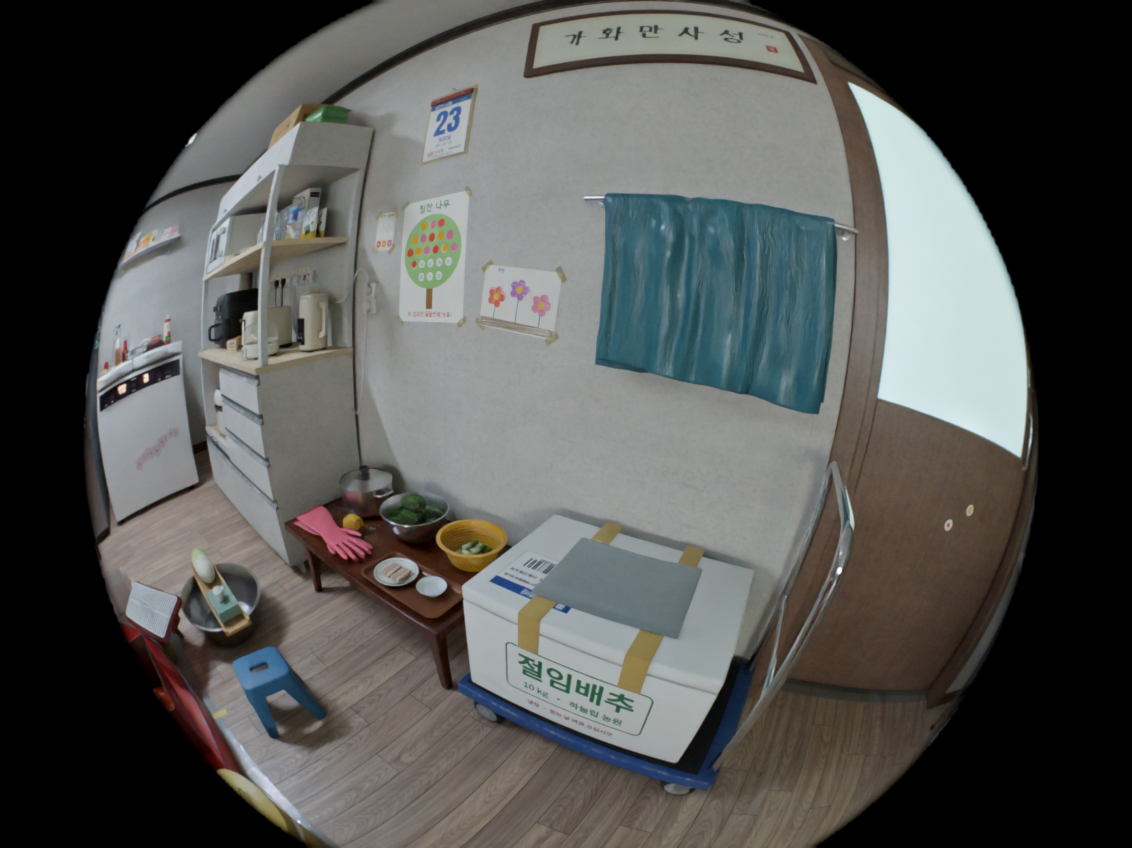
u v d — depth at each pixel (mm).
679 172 845
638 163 883
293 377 1331
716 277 820
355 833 505
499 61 932
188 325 2107
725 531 1036
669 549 1051
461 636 1352
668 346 918
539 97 930
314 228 1296
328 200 1423
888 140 563
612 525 1151
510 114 989
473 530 1343
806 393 788
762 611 1031
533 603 836
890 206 674
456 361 1317
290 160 981
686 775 708
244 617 1003
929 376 756
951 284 631
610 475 1159
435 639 970
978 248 488
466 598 875
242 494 1600
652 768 740
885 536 901
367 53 929
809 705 1005
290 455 1385
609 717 785
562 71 864
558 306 1101
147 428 1494
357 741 847
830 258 687
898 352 797
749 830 576
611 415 1112
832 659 1046
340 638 1229
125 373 1217
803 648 537
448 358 1331
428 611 1039
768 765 810
